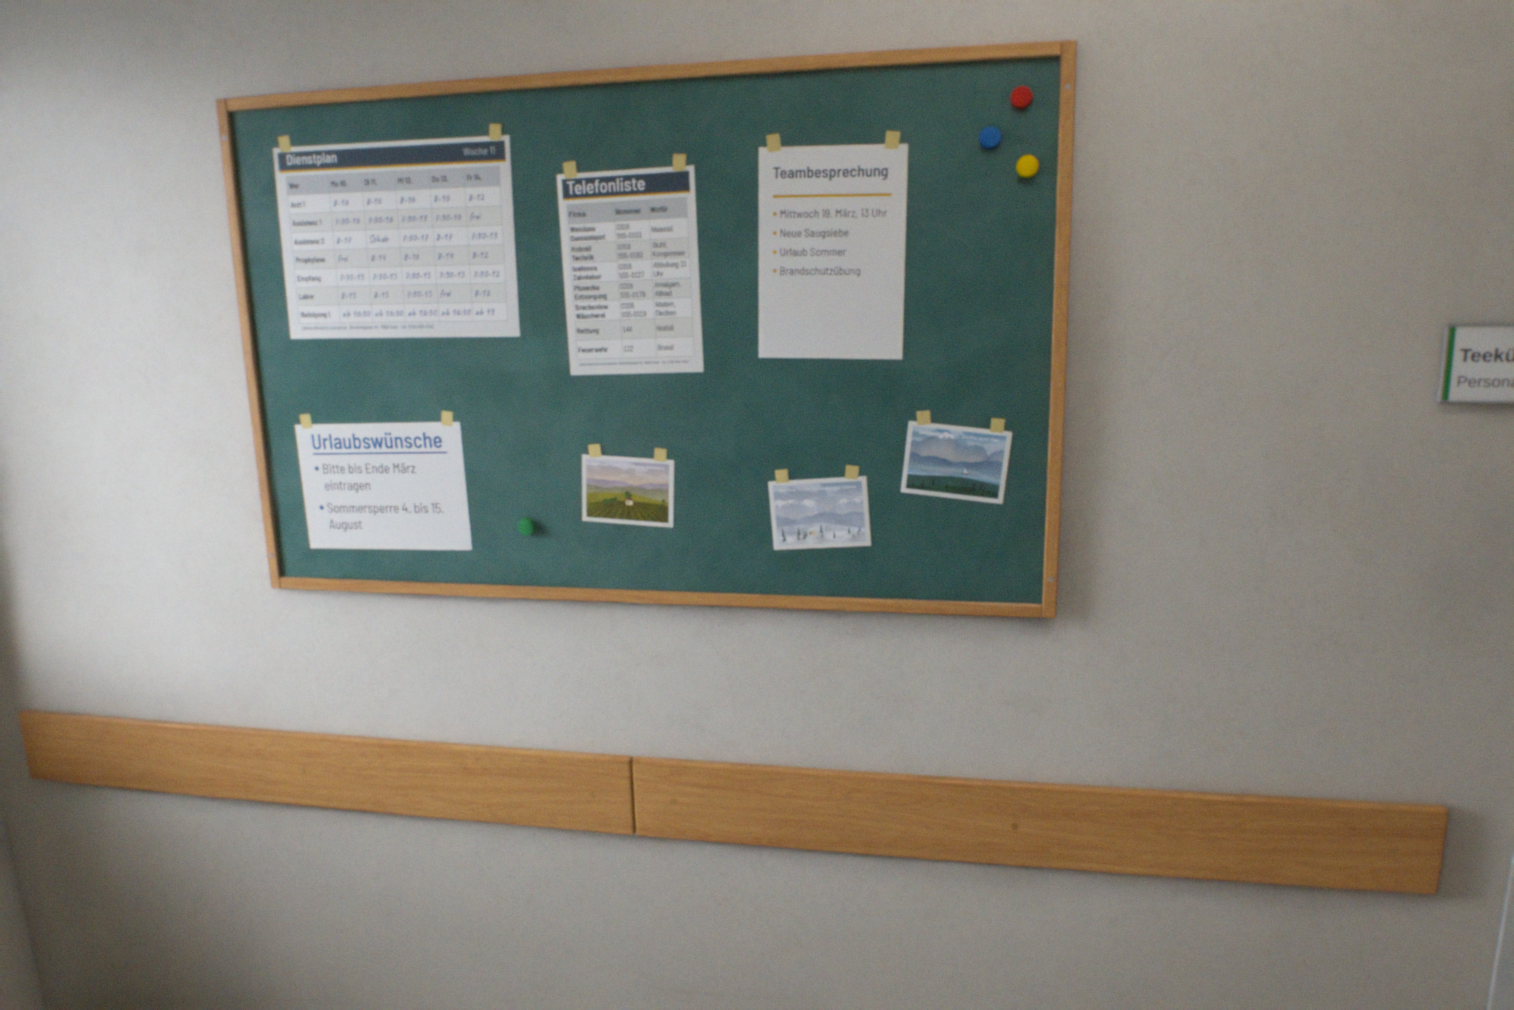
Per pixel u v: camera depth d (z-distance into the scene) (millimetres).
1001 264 1411
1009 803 1565
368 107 1536
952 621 1542
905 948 1669
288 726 1811
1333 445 1389
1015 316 1422
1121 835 1541
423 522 1660
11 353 1764
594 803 1702
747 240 1471
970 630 1539
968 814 1581
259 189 1597
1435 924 1496
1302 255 1348
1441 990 1514
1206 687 1489
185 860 1921
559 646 1675
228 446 1717
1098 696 1523
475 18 1491
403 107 1526
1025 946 1628
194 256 1657
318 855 1857
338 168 1564
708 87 1437
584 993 1808
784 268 1468
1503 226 1295
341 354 1628
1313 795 1492
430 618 1710
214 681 1822
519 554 1640
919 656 1563
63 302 1722
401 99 1524
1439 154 1293
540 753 1704
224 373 1690
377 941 1872
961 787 1574
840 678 1594
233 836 1886
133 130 1632
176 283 1673
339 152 1559
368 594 1724
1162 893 1566
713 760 1664
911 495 1501
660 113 1457
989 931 1634
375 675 1754
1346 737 1465
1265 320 1373
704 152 1456
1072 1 1338
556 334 1553
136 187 1652
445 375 1602
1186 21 1317
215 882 1918
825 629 1582
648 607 1631
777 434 1520
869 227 1434
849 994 1706
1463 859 1469
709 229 1478
